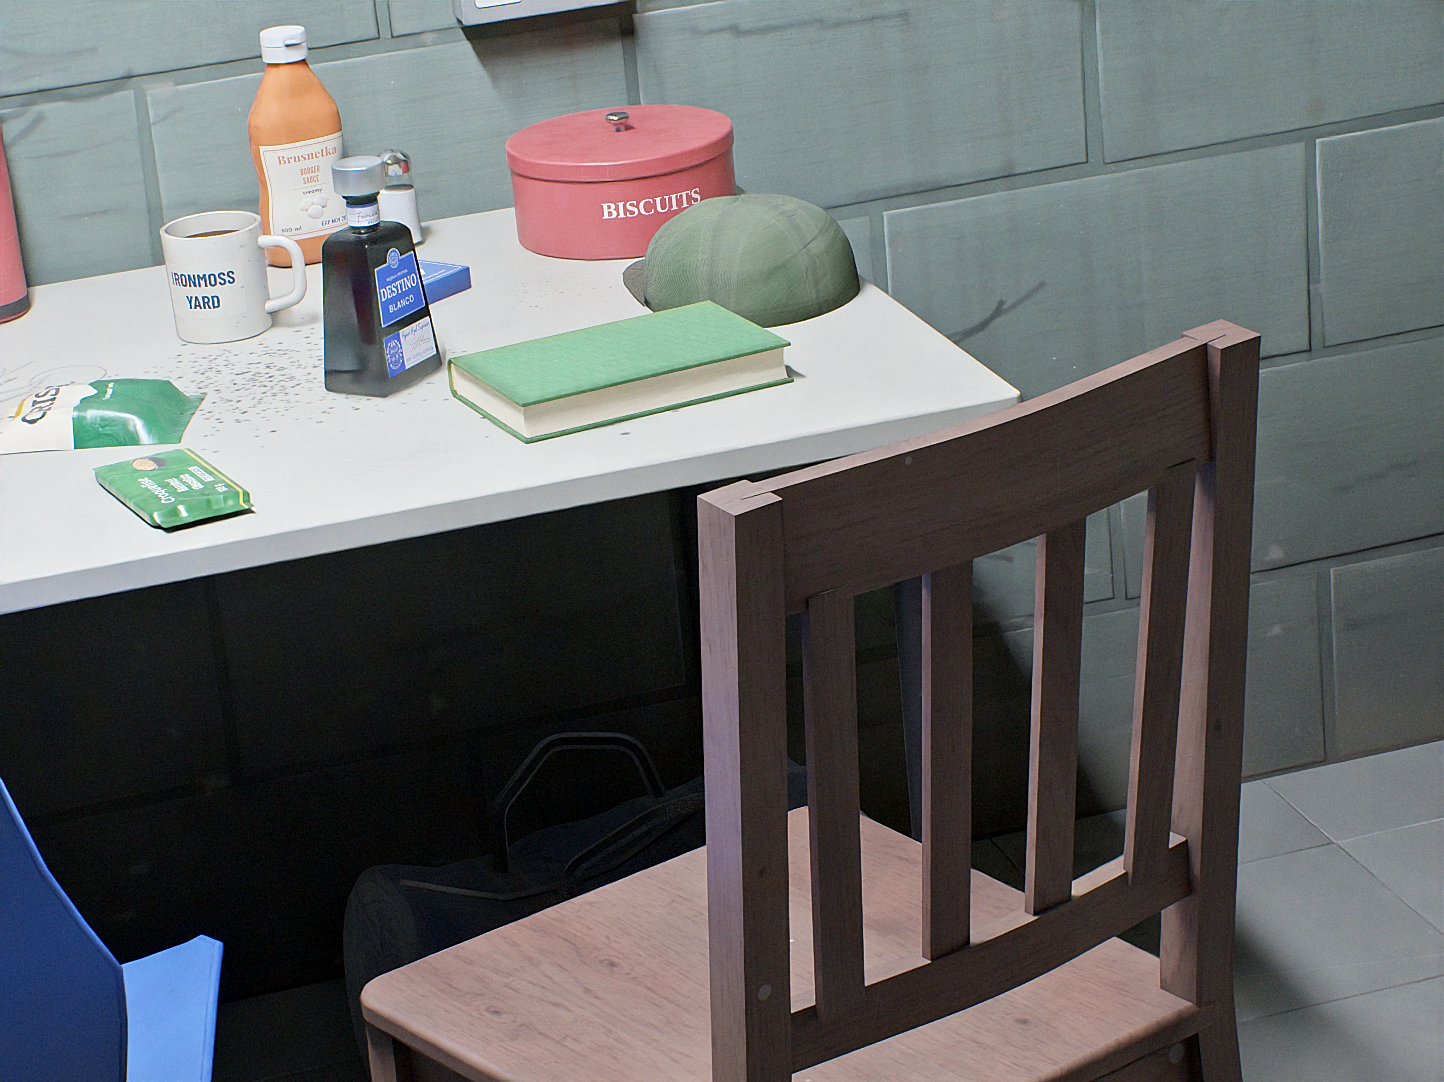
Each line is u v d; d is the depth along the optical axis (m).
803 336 2.964
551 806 3.644
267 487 2.734
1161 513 2.273
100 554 2.629
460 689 3.577
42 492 2.770
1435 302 3.759
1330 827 3.748
